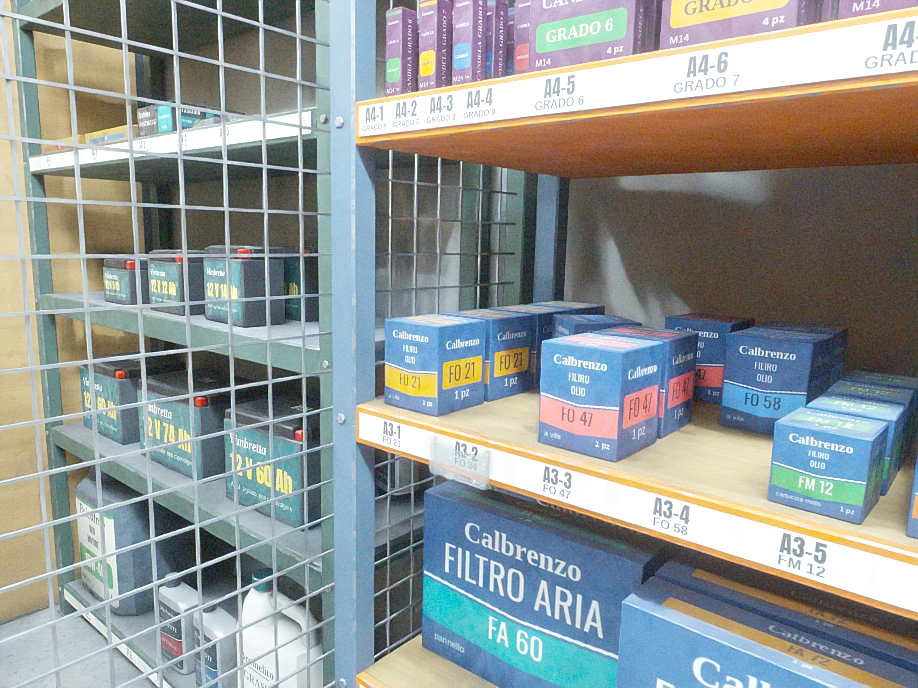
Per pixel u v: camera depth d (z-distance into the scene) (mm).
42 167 1622
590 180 1079
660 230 1012
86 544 1784
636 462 578
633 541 705
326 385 992
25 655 1713
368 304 753
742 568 662
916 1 406
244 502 1298
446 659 843
